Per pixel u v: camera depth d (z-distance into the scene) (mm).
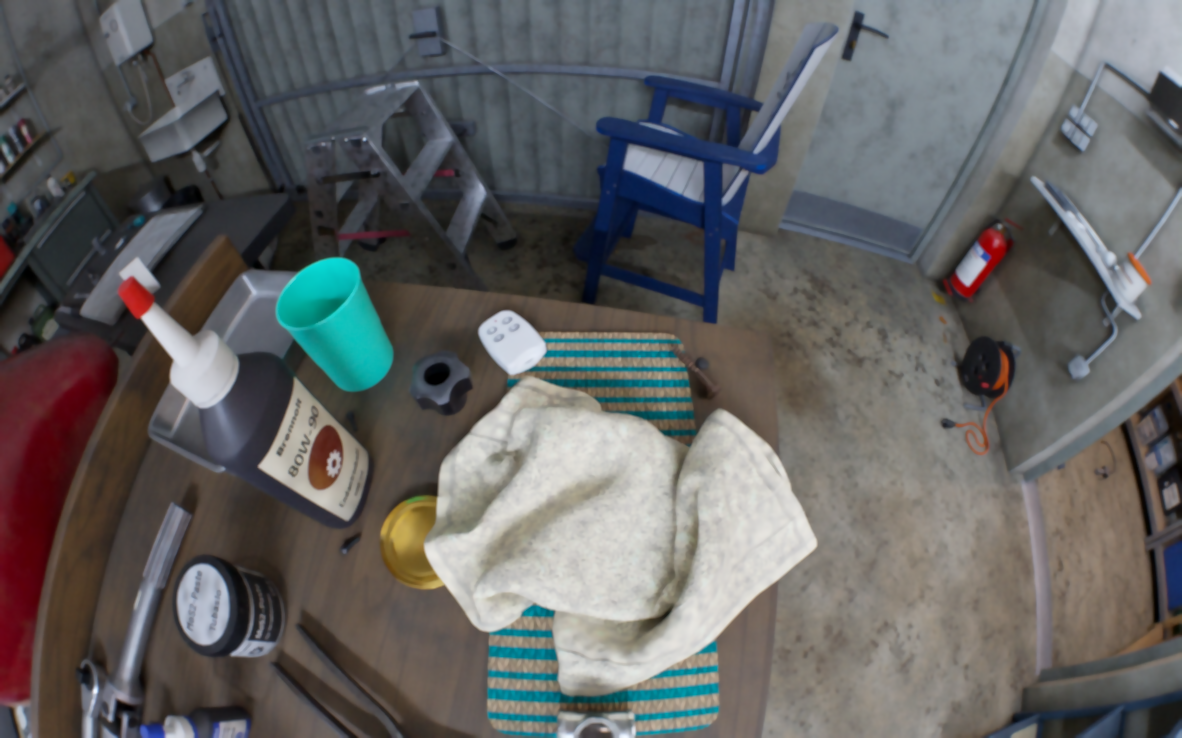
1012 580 935
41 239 865
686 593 223
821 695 849
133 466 282
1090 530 959
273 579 257
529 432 293
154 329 122
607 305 1574
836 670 884
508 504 265
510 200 1904
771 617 255
